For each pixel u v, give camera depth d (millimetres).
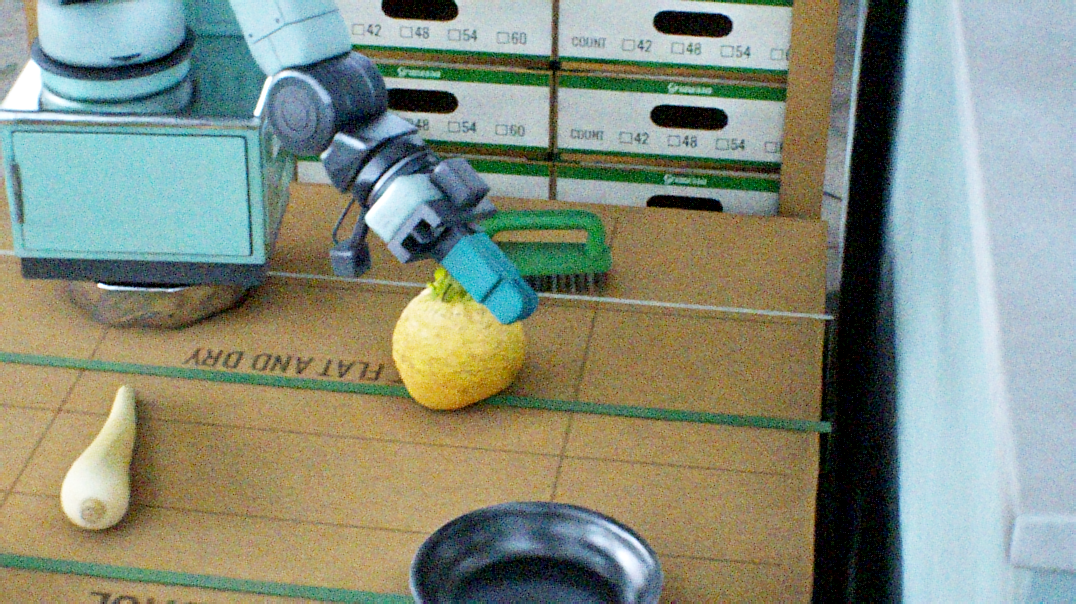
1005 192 1317
